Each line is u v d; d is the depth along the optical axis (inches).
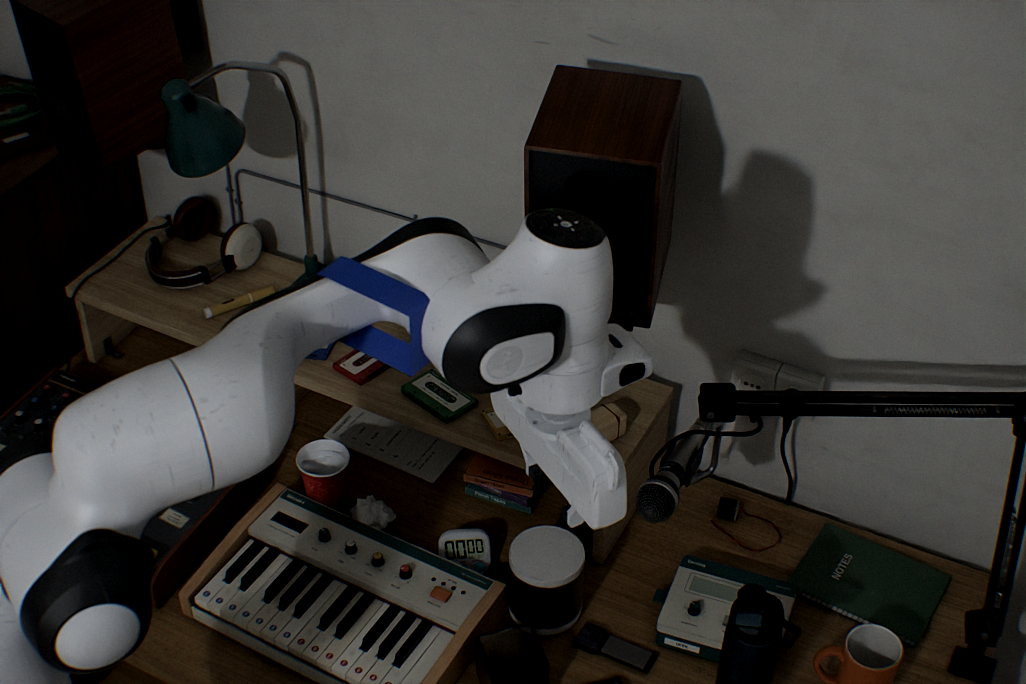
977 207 66.33
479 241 82.70
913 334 72.29
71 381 85.17
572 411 48.24
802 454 80.60
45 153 85.19
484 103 77.06
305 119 84.12
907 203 68.10
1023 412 60.61
